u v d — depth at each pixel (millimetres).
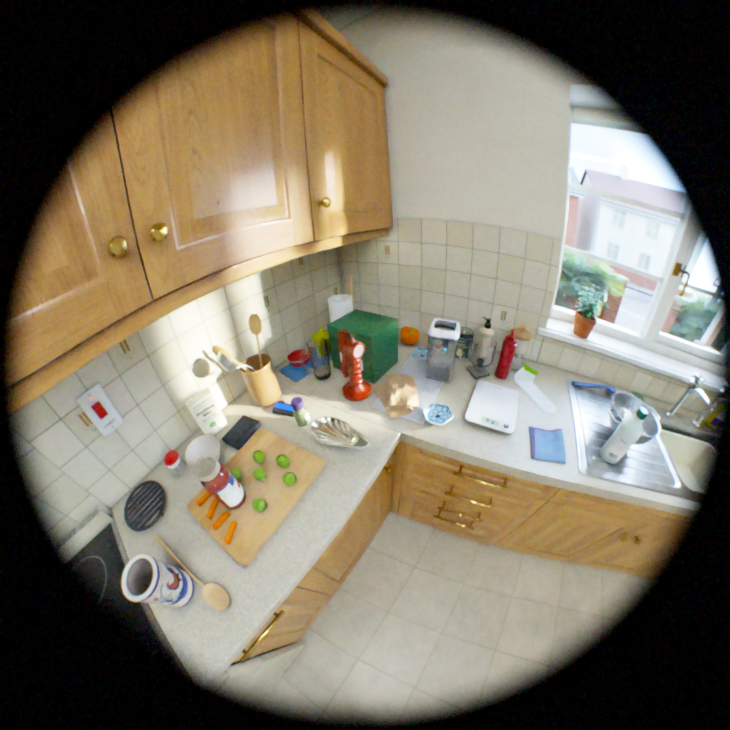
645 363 587
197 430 723
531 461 553
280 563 389
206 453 628
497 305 928
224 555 384
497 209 721
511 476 626
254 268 502
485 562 936
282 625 425
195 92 187
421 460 795
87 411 352
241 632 241
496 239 785
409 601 823
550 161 496
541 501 601
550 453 549
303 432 725
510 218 713
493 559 939
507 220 724
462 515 796
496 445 624
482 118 521
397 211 934
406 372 943
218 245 384
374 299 1240
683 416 480
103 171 147
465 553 1011
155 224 241
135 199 207
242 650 241
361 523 773
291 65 283
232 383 840
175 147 221
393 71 517
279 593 329
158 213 252
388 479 902
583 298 712
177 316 585
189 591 278
